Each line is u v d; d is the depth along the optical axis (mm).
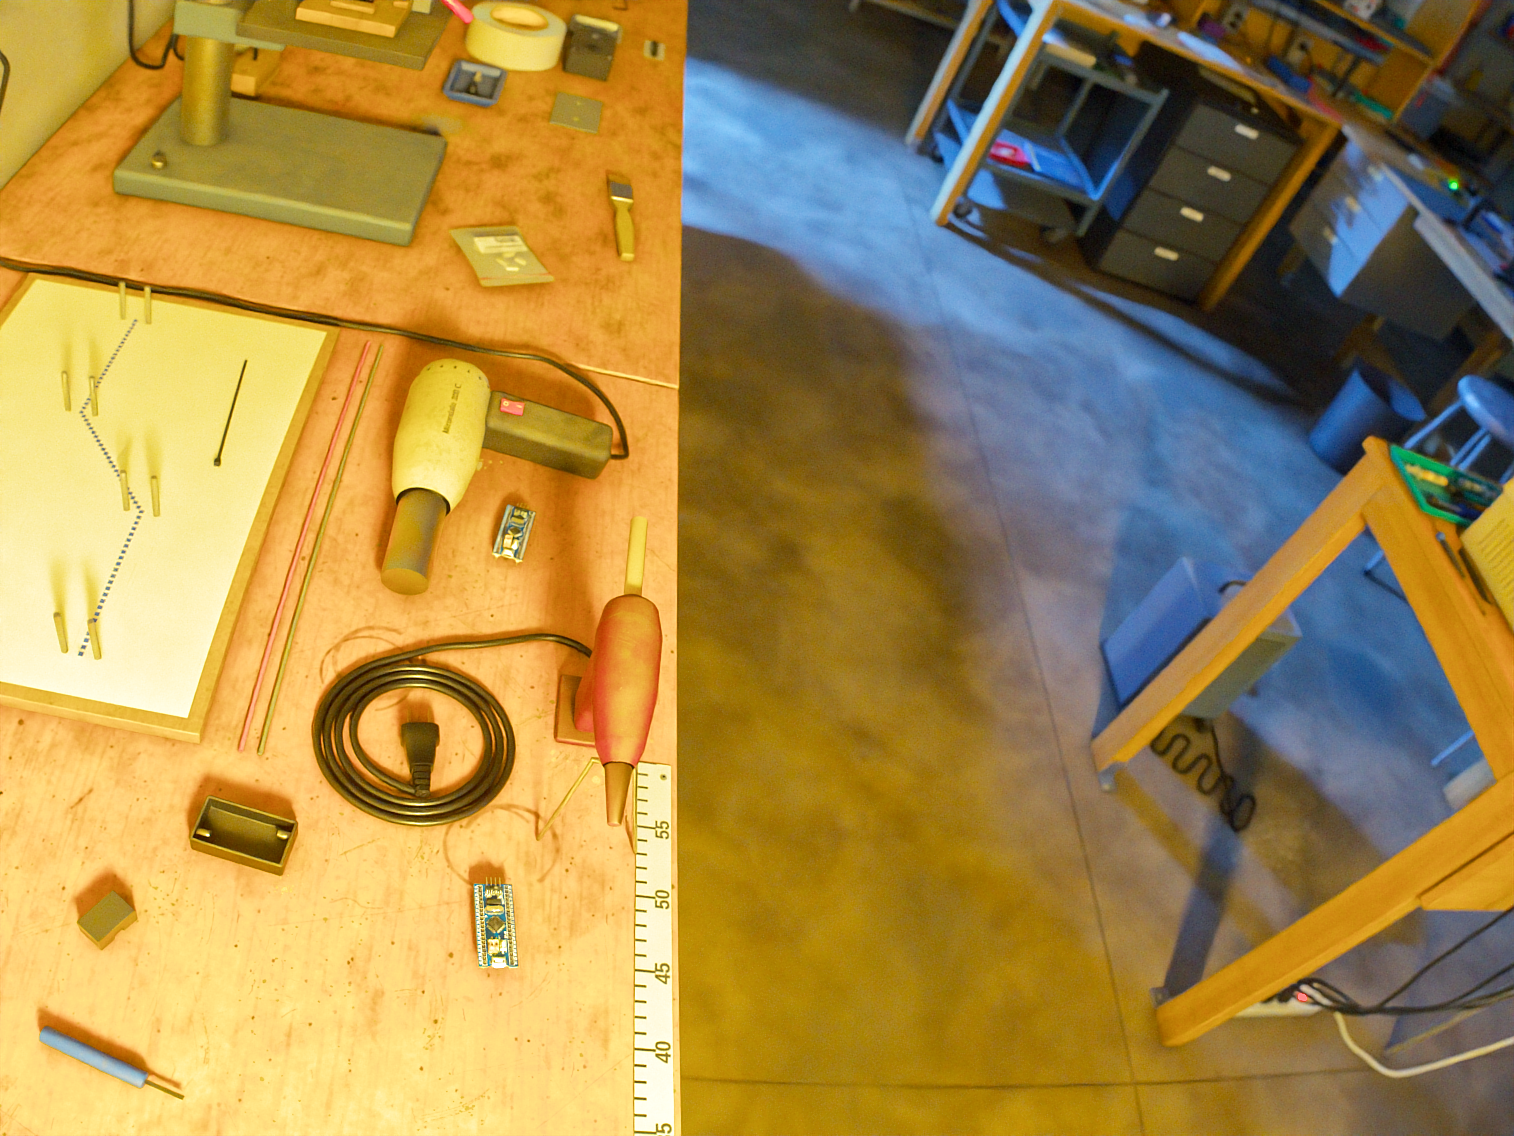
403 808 646
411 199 1035
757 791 1839
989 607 2337
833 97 4014
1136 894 1944
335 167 1034
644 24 1610
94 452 729
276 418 810
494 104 1279
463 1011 581
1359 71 3703
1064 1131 1579
